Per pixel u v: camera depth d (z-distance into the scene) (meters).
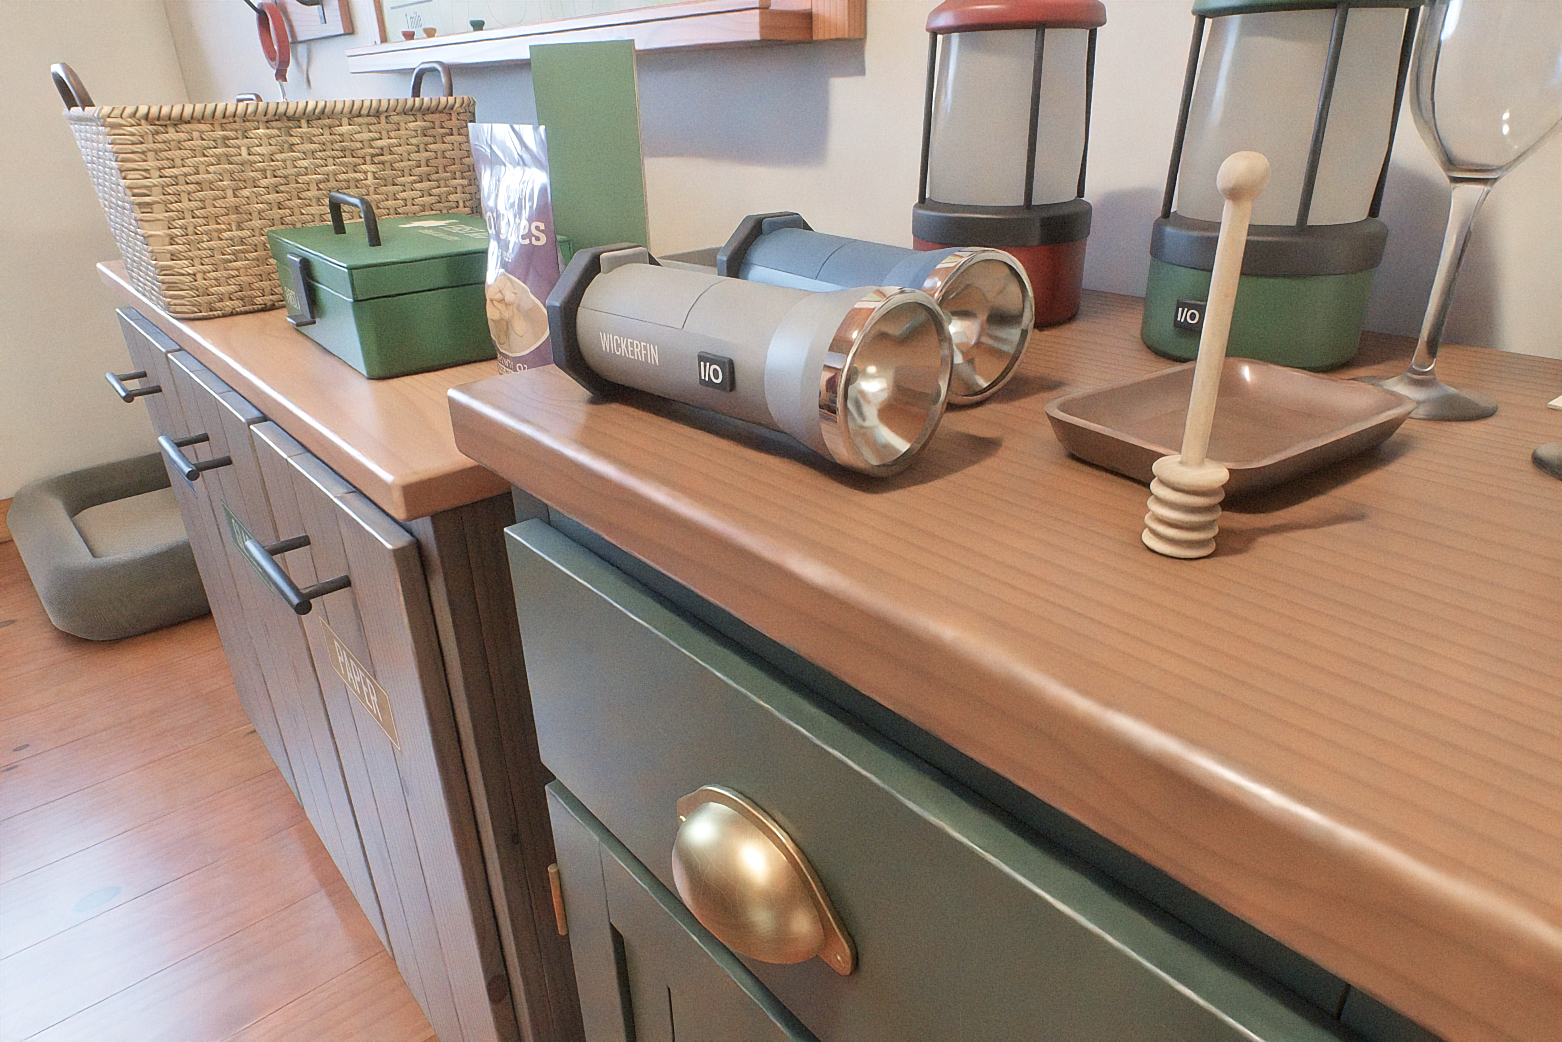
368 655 0.722
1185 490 0.266
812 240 0.464
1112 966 0.232
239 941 1.260
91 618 1.912
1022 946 0.255
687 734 0.371
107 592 1.907
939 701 0.248
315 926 1.279
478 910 0.723
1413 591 0.253
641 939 0.479
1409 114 0.484
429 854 0.767
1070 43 0.482
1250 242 0.415
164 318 0.978
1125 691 0.215
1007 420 0.388
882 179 0.760
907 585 0.263
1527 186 0.457
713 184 0.923
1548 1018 0.156
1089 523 0.297
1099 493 0.318
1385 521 0.293
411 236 0.803
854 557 0.279
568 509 0.388
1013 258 0.390
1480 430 0.364
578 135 0.799
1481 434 0.360
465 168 1.048
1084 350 0.485
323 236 0.817
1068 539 0.287
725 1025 0.428
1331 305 0.422
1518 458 0.337
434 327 0.729
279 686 1.153
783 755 0.320
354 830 1.035
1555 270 0.458
